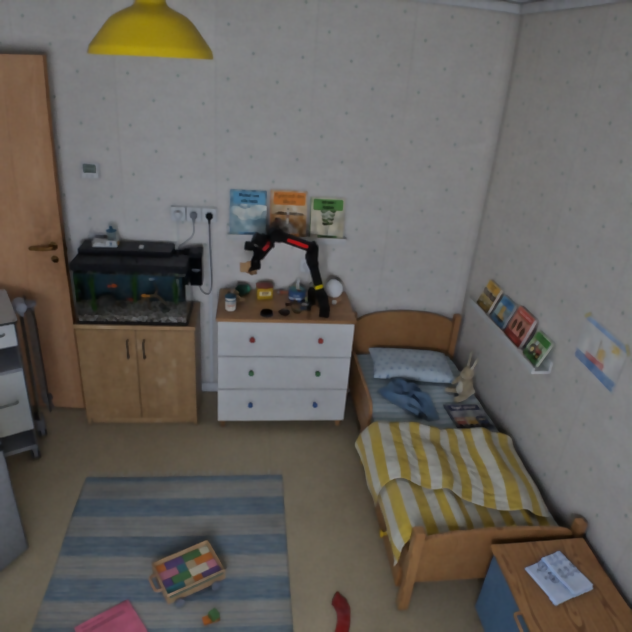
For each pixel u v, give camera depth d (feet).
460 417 9.818
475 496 7.813
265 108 9.576
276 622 7.180
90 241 10.008
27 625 6.800
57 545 8.020
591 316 7.296
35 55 8.218
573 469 7.604
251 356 10.153
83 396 10.995
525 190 9.161
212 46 9.061
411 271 11.244
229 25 8.946
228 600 7.434
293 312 10.142
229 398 10.494
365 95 9.644
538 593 6.195
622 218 6.689
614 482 6.689
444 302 11.644
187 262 9.639
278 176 10.116
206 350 11.589
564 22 7.915
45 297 10.007
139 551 8.058
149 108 9.390
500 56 9.561
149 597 7.363
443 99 9.803
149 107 9.383
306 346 10.153
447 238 10.999
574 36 7.666
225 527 8.604
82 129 9.426
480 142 10.210
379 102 9.719
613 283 6.858
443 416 9.899
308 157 10.018
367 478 8.700
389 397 10.216
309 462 10.140
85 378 10.148
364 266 11.089
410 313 11.505
